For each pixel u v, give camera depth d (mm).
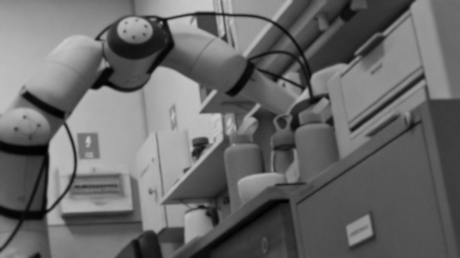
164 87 4669
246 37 2730
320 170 1817
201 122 4111
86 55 1981
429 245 1158
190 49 2029
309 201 1503
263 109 2582
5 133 1789
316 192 1479
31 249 1793
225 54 2032
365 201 1320
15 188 1817
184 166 4264
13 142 1788
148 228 4394
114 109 5001
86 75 1973
